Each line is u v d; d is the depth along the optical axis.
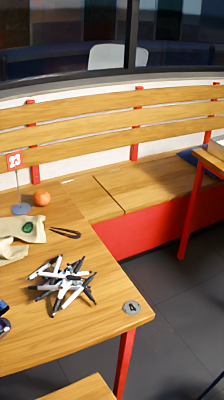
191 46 9.871
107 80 1.717
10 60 7.032
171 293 1.766
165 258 1.992
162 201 1.727
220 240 2.144
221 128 2.258
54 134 1.646
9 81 1.570
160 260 1.977
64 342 0.716
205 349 1.465
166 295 1.754
